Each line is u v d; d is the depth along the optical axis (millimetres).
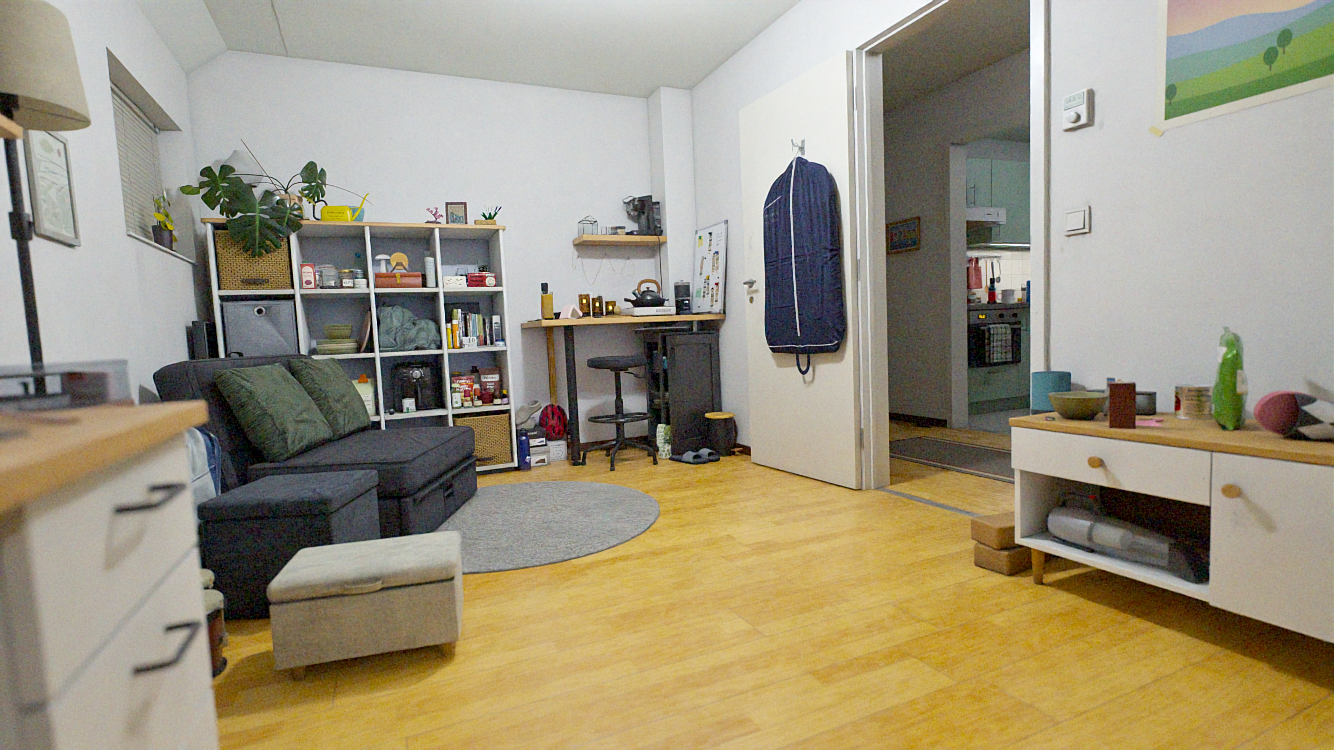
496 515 2882
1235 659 1445
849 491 3052
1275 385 1645
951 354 4627
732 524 2619
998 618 1695
